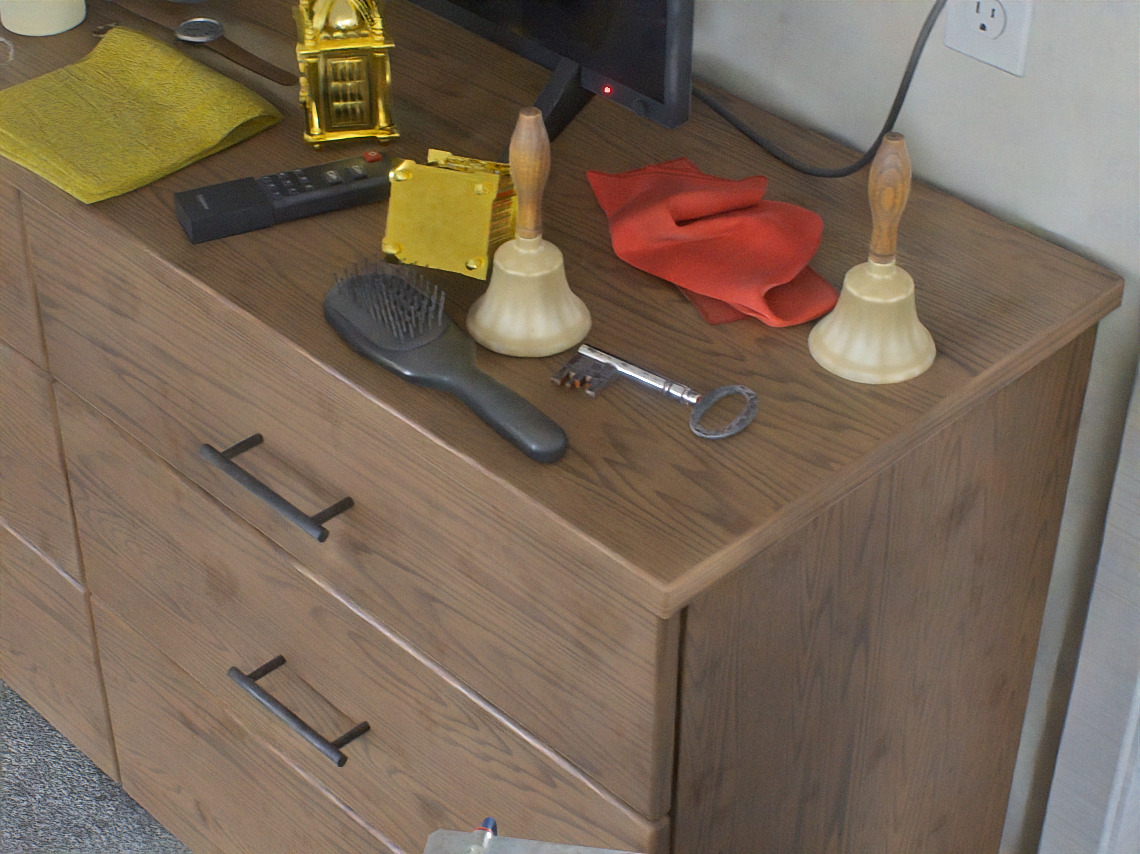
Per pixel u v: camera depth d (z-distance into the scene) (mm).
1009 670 1678
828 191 1565
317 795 1722
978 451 1463
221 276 1470
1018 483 1534
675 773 1359
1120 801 1732
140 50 1676
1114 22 1414
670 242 1483
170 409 1615
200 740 1850
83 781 2205
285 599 1612
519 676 1409
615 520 1264
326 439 1461
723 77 1707
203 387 1560
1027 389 1475
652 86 1539
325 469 1480
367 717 1597
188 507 1666
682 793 1372
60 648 2001
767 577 1326
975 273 1479
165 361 1587
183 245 1501
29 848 2132
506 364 1389
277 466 1529
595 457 1312
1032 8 1455
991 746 1722
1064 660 1710
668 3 1491
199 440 1602
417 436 1340
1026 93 1493
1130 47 1414
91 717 2020
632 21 1525
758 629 1348
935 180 1590
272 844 1833
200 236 1499
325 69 1565
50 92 1653
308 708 1664
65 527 1865
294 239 1508
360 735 1598
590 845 1437
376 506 1450
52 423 1789
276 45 1743
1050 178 1510
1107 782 1713
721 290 1433
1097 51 1434
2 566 2020
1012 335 1419
